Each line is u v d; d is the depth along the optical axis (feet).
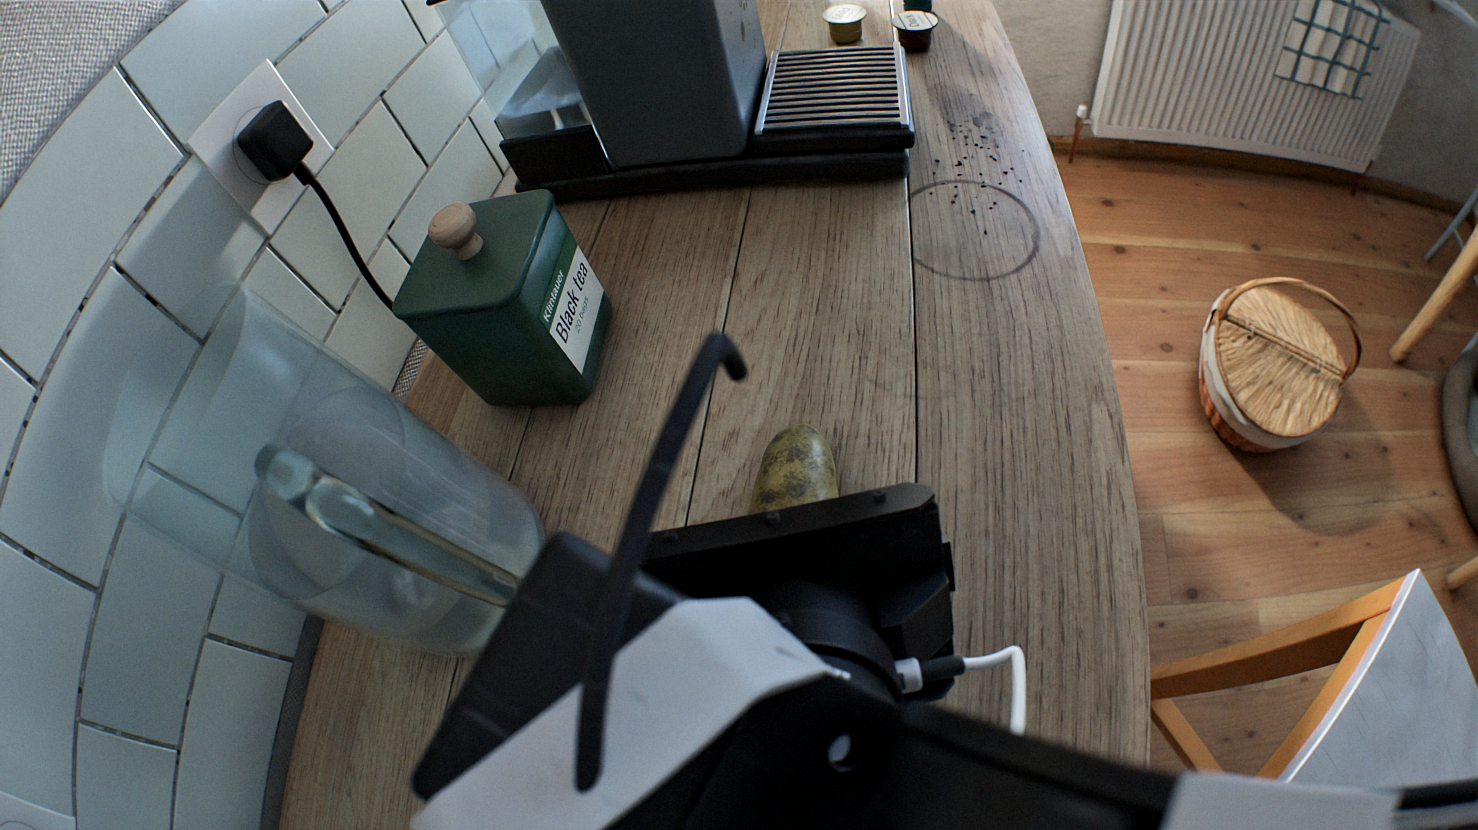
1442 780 0.430
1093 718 0.692
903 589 0.628
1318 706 0.818
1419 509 2.616
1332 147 3.869
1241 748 2.391
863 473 0.985
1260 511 3.134
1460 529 2.329
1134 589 0.775
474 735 0.287
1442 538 2.396
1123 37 3.868
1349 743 0.661
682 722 0.285
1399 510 2.699
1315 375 2.883
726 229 1.375
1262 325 3.158
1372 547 2.674
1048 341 1.043
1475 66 2.111
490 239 0.986
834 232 1.301
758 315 1.214
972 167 1.337
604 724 0.274
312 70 0.970
